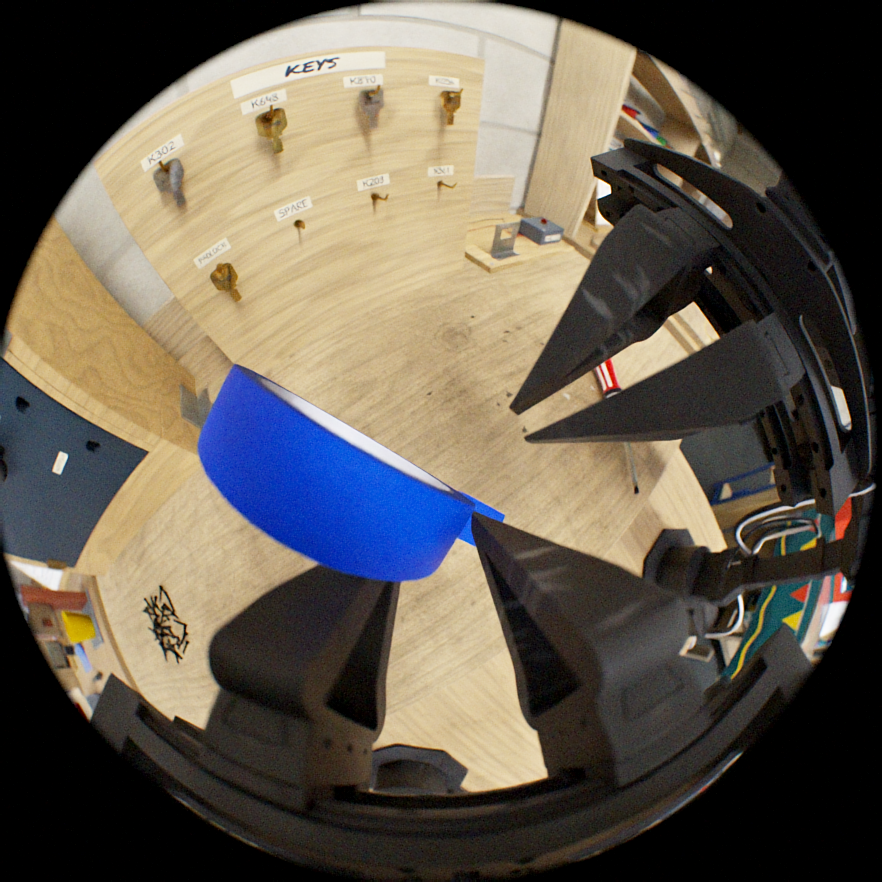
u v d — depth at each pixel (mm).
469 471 239
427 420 256
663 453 248
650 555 352
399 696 163
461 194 215
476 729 256
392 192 178
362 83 55
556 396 269
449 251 292
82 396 66
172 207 65
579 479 237
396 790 144
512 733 248
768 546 530
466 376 274
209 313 166
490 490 233
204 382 273
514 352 288
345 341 290
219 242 122
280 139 73
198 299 147
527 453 246
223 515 215
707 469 1171
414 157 149
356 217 186
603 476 238
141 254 127
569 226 405
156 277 173
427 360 281
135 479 156
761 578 123
